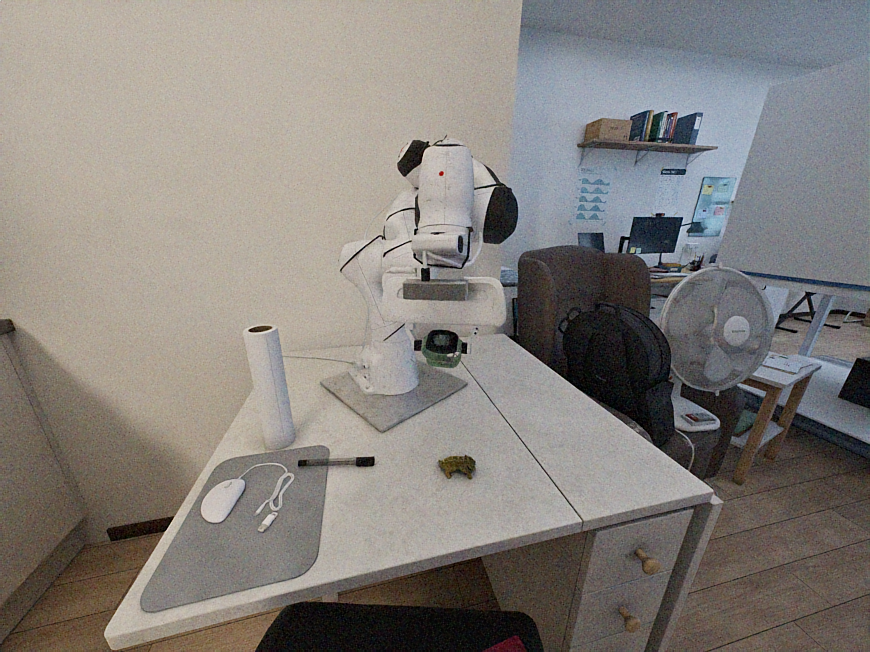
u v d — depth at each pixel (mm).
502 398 800
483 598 1011
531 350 1330
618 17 2240
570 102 2594
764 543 1195
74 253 899
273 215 981
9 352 923
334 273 1077
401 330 767
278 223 991
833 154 1418
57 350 964
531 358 1036
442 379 877
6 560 884
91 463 1093
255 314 1061
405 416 710
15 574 904
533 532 456
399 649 515
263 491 522
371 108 951
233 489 508
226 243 976
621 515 491
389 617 567
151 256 942
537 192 2770
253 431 673
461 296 414
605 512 487
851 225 1380
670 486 537
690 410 1221
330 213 1016
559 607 609
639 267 1455
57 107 799
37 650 896
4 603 922
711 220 3279
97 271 924
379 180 1018
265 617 962
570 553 562
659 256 3158
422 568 425
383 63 923
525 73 2448
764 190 1657
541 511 488
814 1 2106
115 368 1016
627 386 1032
